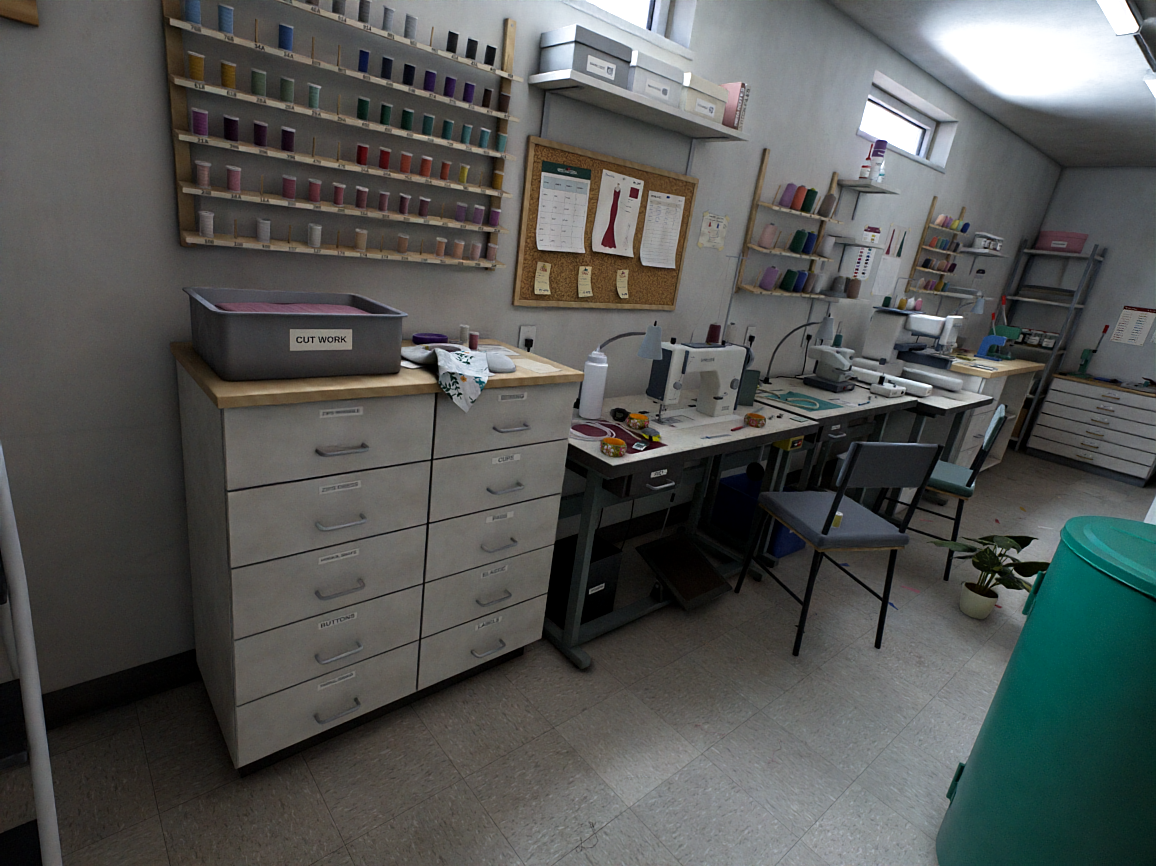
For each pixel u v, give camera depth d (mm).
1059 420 5212
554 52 1779
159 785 1453
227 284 1506
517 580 1820
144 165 1335
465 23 1678
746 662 2160
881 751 1846
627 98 1866
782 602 2570
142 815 1382
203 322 1274
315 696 1483
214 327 1201
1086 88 3328
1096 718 1177
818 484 3838
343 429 1308
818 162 2978
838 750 1826
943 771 1806
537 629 1955
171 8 1271
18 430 1341
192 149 1379
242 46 1379
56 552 1457
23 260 1260
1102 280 5258
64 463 1412
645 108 1969
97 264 1336
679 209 2435
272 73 1431
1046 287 5265
